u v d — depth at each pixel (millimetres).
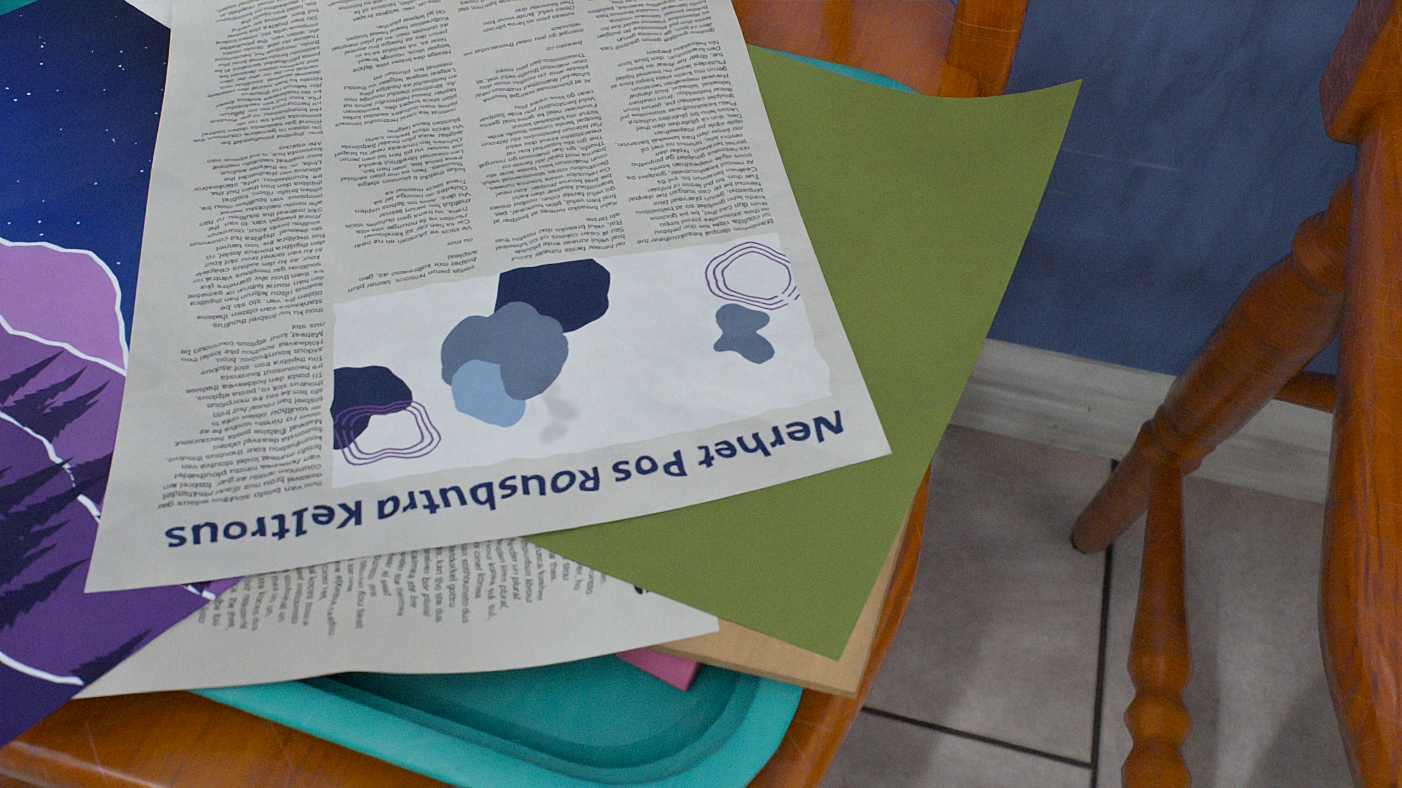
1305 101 665
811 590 313
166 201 419
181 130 443
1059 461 919
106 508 337
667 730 315
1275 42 643
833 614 307
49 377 372
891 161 416
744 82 445
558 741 313
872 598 308
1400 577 346
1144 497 769
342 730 295
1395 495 363
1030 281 821
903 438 339
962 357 353
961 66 482
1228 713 800
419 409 361
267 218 414
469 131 439
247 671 303
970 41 474
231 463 351
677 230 406
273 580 324
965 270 375
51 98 460
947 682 811
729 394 361
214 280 397
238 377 373
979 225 385
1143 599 676
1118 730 792
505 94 449
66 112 455
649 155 427
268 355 378
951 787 769
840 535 322
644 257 398
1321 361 808
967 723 794
